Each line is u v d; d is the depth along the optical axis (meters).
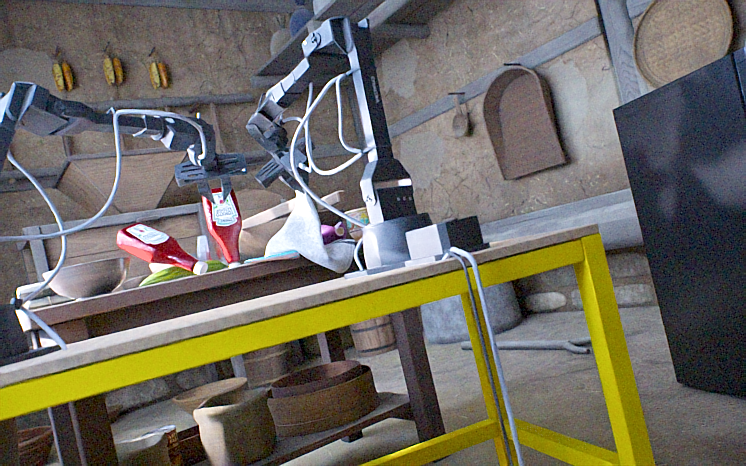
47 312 1.100
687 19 2.577
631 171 1.711
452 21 3.774
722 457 1.235
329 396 1.535
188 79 4.038
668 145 1.553
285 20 4.124
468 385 2.306
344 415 1.542
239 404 1.381
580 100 3.155
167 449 1.396
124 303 1.176
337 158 4.617
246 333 0.762
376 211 1.062
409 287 0.841
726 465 1.197
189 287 1.251
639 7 2.806
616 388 0.940
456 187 4.008
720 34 2.478
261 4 4.417
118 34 3.821
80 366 0.721
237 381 2.988
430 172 4.187
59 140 3.542
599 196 3.153
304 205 1.444
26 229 2.682
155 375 0.722
